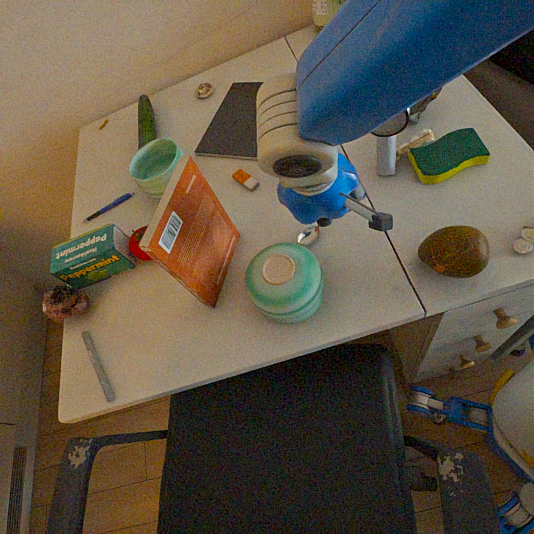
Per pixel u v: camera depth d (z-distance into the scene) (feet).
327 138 0.904
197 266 1.792
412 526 1.943
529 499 2.396
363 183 2.101
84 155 3.106
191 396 2.627
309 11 3.018
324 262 1.942
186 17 2.865
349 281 1.850
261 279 1.724
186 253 1.689
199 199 1.729
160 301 2.147
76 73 3.042
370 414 2.243
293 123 0.933
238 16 2.939
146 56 3.051
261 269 1.739
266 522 2.161
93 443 2.043
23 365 4.677
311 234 2.035
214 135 2.649
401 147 2.084
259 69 2.919
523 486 2.440
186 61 3.159
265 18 2.995
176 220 1.584
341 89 0.723
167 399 4.422
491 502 1.364
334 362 2.495
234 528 2.196
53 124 3.380
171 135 2.860
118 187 2.759
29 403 4.775
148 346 2.029
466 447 3.325
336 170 1.176
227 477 2.335
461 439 3.365
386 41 0.607
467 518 1.350
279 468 2.273
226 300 2.015
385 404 2.248
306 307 1.713
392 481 2.051
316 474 2.193
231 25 2.986
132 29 2.854
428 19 0.545
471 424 2.712
